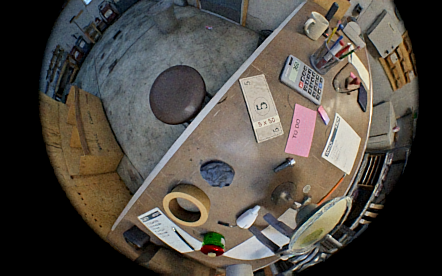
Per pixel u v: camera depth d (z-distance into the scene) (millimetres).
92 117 815
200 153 244
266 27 1375
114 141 993
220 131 260
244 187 218
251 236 158
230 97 284
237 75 301
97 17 1418
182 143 250
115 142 1000
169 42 1544
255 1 1116
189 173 228
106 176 670
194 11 1797
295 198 197
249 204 201
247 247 135
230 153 244
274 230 160
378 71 483
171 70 584
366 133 233
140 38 1635
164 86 553
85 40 1530
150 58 1462
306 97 277
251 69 308
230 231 169
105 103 1243
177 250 111
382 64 387
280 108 275
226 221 183
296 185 211
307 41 352
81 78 1468
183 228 165
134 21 1893
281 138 253
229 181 198
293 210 182
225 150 247
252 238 153
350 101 278
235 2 1304
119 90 1310
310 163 227
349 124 252
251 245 139
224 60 1416
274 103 279
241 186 219
